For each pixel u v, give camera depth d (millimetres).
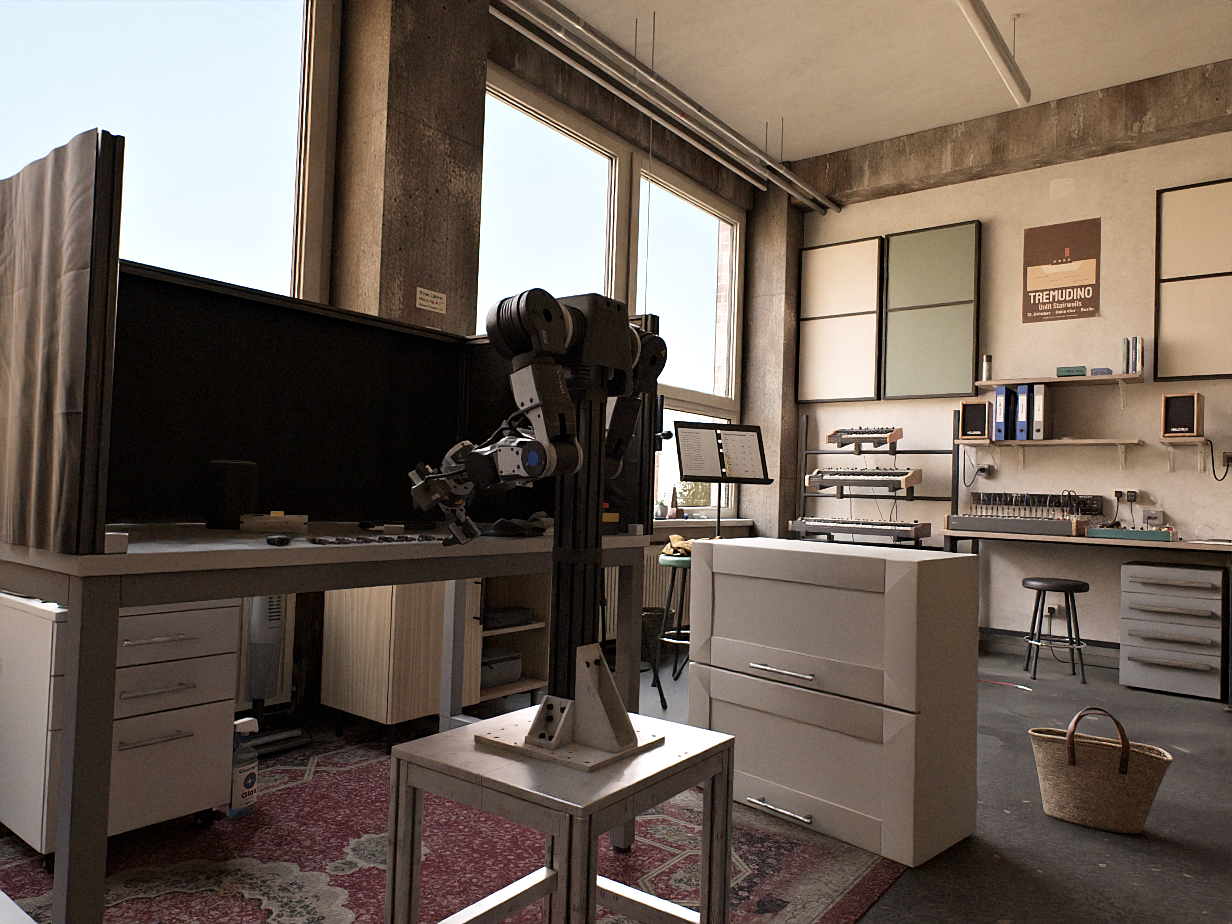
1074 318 4982
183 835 2106
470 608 3005
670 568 5010
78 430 1102
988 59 4460
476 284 3558
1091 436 4900
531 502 2418
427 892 1854
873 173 5527
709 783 1486
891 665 2114
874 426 5703
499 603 3546
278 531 1701
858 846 2169
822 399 5859
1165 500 4663
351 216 3299
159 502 1877
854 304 5754
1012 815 2448
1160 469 4684
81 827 1111
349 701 2869
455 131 3458
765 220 5972
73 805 1103
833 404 5891
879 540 5646
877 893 1922
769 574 2402
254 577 1301
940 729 2152
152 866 1933
